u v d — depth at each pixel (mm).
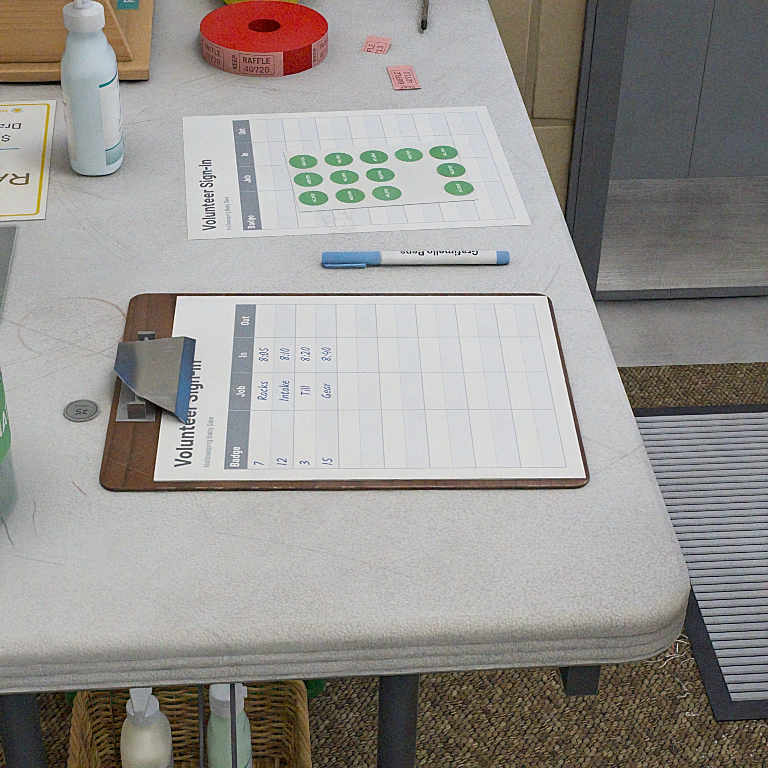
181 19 1615
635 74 2317
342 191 1335
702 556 2066
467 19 1632
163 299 1192
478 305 1193
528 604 942
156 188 1334
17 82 1490
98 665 920
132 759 1608
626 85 2326
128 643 914
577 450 1055
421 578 958
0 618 923
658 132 2377
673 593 954
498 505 1014
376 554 974
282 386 1105
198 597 940
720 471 2208
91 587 945
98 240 1264
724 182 2437
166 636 916
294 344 1147
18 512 998
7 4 1452
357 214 1306
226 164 1370
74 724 1654
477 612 936
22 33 1470
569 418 1083
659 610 944
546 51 2114
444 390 1106
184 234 1275
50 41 1477
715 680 1894
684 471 2209
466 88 1501
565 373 1127
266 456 1042
